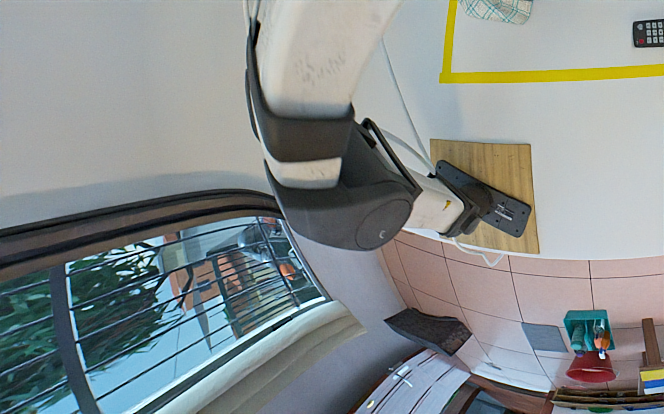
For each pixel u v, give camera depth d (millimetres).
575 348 717
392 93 469
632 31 502
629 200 415
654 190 420
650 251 385
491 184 415
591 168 433
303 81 53
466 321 875
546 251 386
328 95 67
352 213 69
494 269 1048
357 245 70
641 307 980
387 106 460
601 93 470
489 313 929
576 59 488
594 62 486
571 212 409
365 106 458
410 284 930
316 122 57
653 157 437
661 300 992
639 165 433
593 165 434
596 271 1062
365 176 96
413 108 461
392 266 961
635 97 468
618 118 458
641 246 389
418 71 483
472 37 503
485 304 954
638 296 1006
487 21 512
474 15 501
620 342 879
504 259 1072
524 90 473
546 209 411
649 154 439
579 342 755
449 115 458
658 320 941
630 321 945
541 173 430
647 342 717
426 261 1022
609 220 405
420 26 512
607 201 415
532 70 483
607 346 772
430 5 525
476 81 477
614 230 399
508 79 479
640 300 997
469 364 580
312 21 53
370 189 90
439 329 656
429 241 1072
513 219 388
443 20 515
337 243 52
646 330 829
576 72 481
